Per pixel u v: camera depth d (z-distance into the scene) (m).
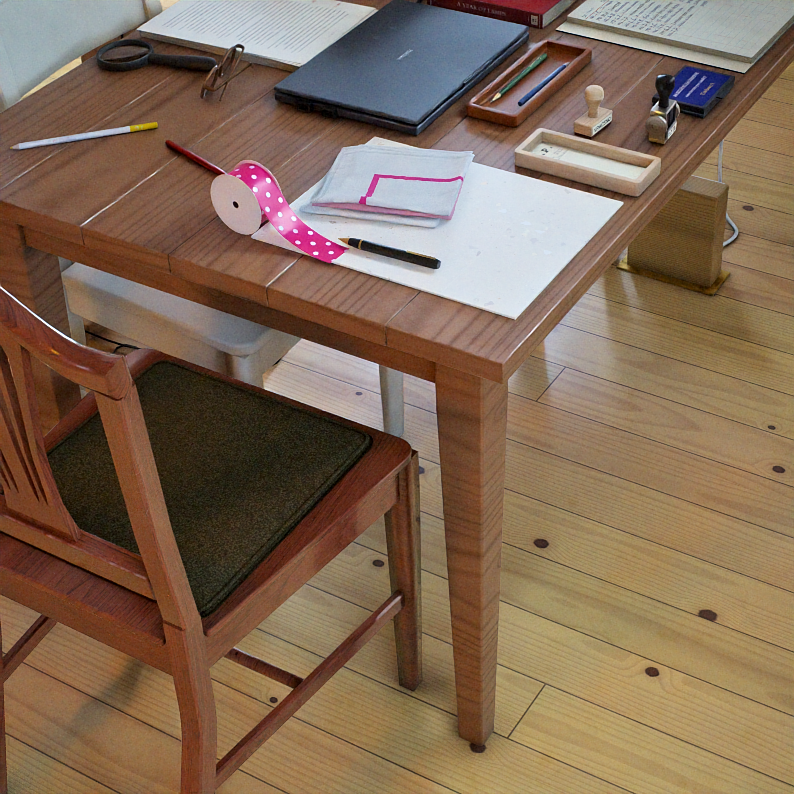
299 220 1.895
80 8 2.385
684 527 2.567
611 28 2.314
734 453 2.709
